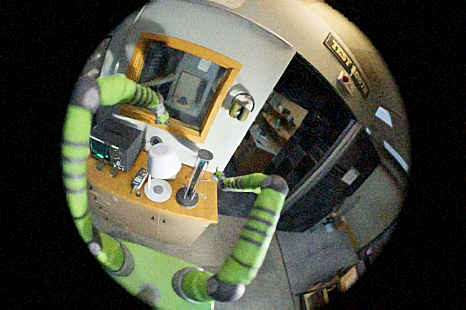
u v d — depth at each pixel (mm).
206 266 1212
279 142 2566
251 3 473
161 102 511
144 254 373
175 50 1598
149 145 986
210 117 911
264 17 544
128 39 476
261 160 2575
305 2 536
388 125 1387
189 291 282
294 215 1800
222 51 674
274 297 1070
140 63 655
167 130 922
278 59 727
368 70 850
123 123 834
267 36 630
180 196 833
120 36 431
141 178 770
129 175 757
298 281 1365
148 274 312
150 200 724
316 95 1936
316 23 537
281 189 445
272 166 2494
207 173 1181
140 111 829
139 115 820
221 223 1804
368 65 770
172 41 574
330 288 813
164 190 819
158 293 259
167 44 587
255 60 726
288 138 2357
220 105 869
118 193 619
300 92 2335
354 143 1130
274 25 580
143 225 897
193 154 1092
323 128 1686
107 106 717
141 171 809
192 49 631
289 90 2686
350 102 936
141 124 871
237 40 639
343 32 629
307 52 692
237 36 623
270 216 393
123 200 680
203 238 1499
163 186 838
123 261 261
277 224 1932
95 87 158
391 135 1502
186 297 281
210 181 1124
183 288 299
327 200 1670
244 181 615
